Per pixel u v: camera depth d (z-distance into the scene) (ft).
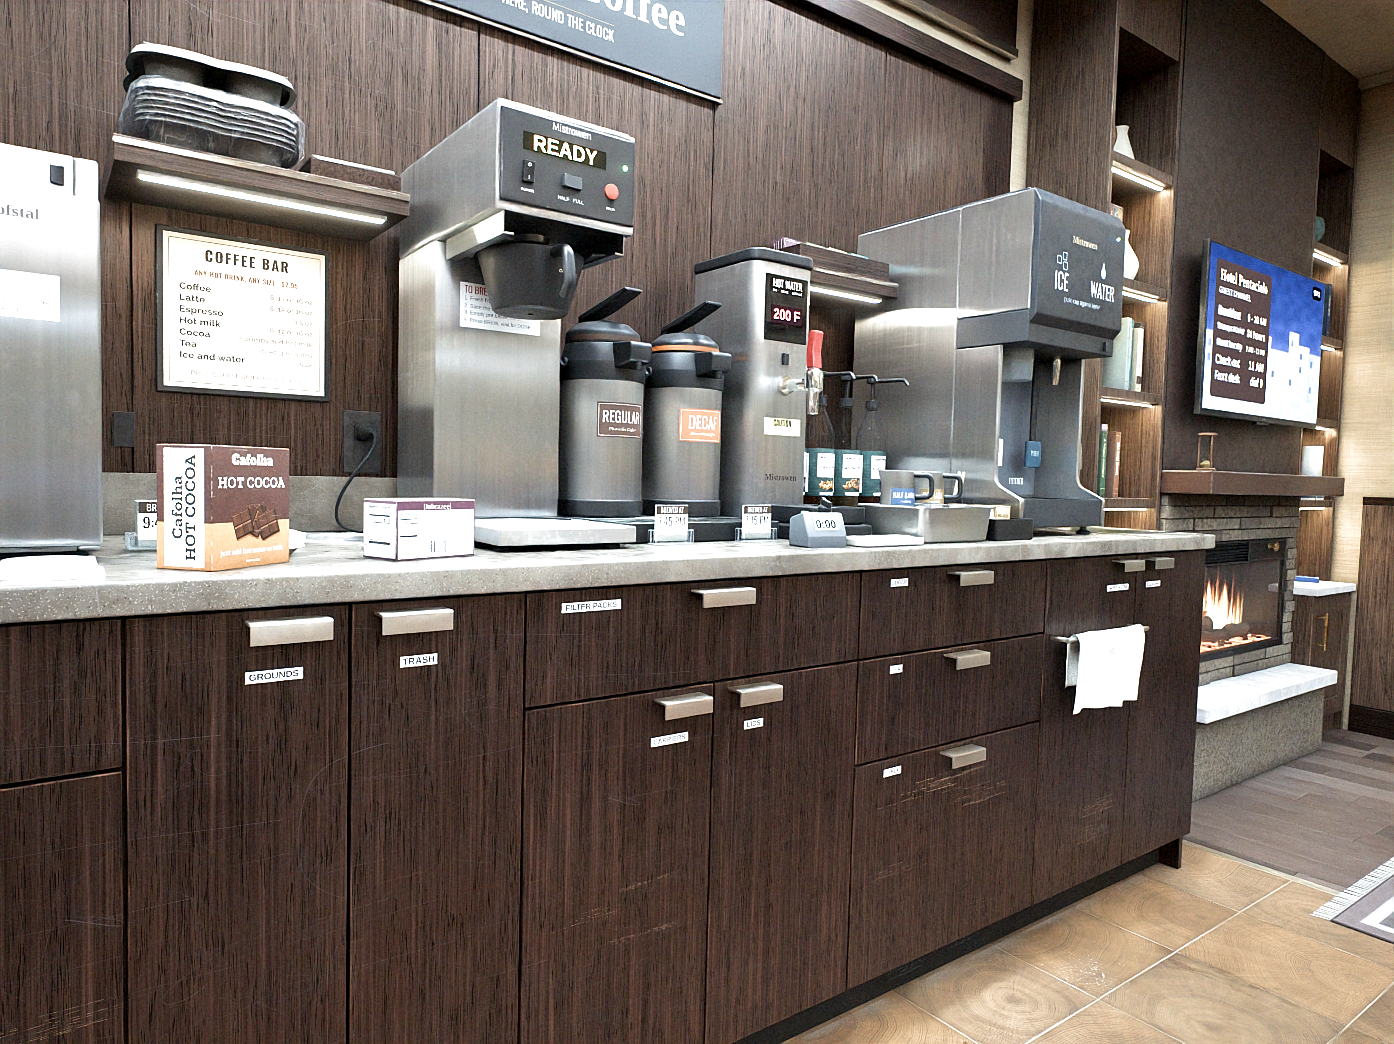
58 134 4.501
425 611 3.517
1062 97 9.069
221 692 3.190
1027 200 6.375
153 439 4.820
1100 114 8.748
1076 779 6.627
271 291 5.090
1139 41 8.974
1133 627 6.688
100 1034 3.030
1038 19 9.276
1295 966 6.291
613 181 4.581
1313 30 11.034
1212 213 9.980
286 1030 3.389
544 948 4.033
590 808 4.135
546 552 4.353
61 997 2.958
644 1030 4.393
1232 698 9.790
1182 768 7.626
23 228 3.221
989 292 6.636
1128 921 6.878
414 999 3.683
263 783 3.291
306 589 3.279
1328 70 11.670
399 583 3.481
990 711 5.941
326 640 3.394
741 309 6.027
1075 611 6.488
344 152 5.313
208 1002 3.223
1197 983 6.044
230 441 5.041
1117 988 5.959
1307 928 6.841
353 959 3.524
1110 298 6.886
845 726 5.119
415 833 3.645
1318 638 11.938
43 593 2.814
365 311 5.438
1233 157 10.200
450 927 3.759
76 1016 2.986
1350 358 12.481
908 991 5.860
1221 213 10.106
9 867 2.856
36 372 3.268
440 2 5.547
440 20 5.606
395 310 5.544
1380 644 12.217
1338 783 10.250
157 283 4.762
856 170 7.840
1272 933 6.750
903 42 7.958
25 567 2.901
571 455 5.455
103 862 3.007
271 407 5.157
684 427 5.765
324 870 3.439
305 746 3.371
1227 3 9.907
